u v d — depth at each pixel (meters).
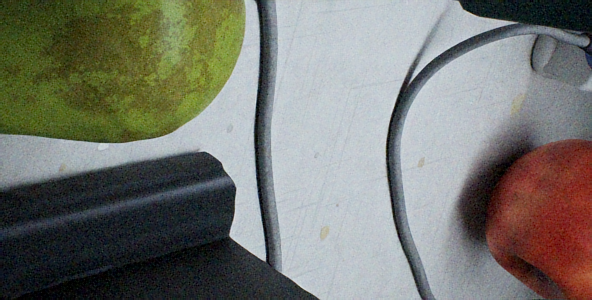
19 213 0.352
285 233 0.477
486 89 0.541
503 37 0.478
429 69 0.484
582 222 0.536
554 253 0.540
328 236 0.501
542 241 0.540
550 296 0.573
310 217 0.485
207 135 0.417
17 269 0.347
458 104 0.529
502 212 0.555
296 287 0.398
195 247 0.403
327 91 0.455
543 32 0.482
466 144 0.550
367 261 0.533
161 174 0.392
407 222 0.533
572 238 0.537
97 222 0.367
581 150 0.550
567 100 0.604
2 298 0.348
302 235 0.487
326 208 0.490
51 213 0.358
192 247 0.402
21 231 0.348
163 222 0.388
